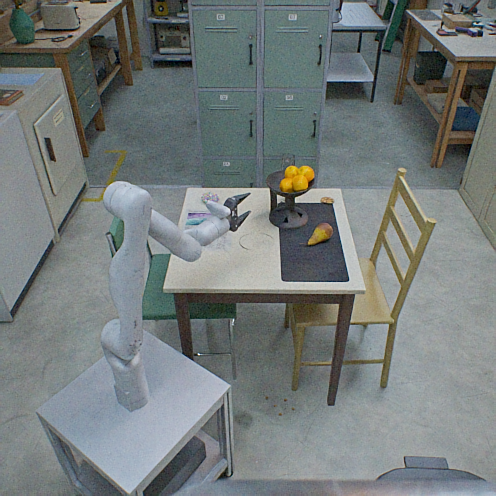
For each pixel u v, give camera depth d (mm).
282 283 1735
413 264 1824
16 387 2262
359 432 2080
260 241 1936
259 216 2079
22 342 2481
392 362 2381
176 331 2542
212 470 1797
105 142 4356
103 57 5084
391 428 2096
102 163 4036
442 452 2008
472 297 2751
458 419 2131
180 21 5707
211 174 3127
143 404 1537
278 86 2777
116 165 4008
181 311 1823
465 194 3537
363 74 5168
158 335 2520
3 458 1986
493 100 3138
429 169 3959
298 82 2762
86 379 1625
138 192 1171
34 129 2776
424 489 71
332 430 2088
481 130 3301
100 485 1749
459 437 2062
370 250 3097
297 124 2915
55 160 2912
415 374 2324
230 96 2815
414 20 4344
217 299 1800
